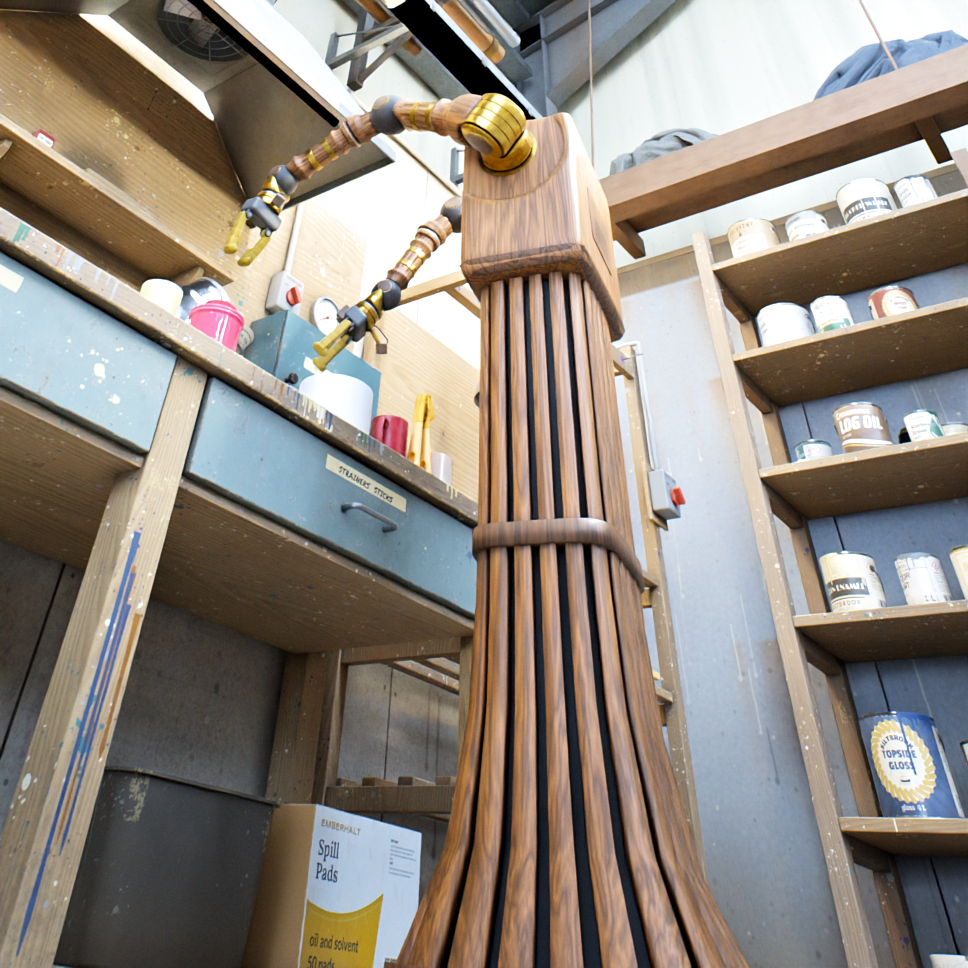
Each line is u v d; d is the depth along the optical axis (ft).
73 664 3.544
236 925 3.908
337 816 4.528
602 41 16.579
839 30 14.029
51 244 4.090
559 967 2.843
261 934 4.203
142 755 5.309
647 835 3.085
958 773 7.136
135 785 3.843
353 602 5.308
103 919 3.549
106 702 3.495
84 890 3.635
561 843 3.112
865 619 7.143
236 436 4.566
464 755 3.481
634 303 12.011
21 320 3.881
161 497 4.089
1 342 3.763
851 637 7.474
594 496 4.023
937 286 9.693
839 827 6.440
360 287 8.952
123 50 7.677
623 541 4.016
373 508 5.153
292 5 11.827
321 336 7.465
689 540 9.581
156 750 5.388
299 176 6.349
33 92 6.698
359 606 5.356
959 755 7.200
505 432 4.380
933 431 7.890
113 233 6.454
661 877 2.986
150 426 4.177
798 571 8.753
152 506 4.031
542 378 4.498
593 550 3.835
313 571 4.959
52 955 2.995
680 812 3.443
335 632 5.816
